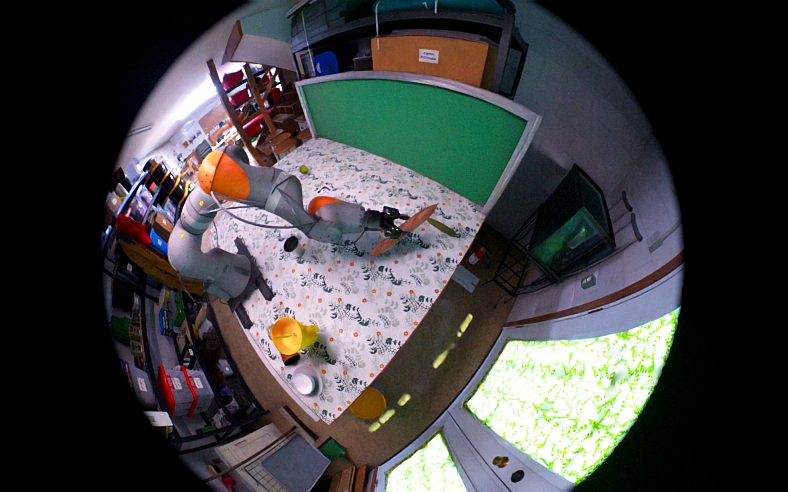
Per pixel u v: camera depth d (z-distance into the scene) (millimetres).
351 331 624
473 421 710
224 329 1351
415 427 1025
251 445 485
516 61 413
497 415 585
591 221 432
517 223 1505
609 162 383
